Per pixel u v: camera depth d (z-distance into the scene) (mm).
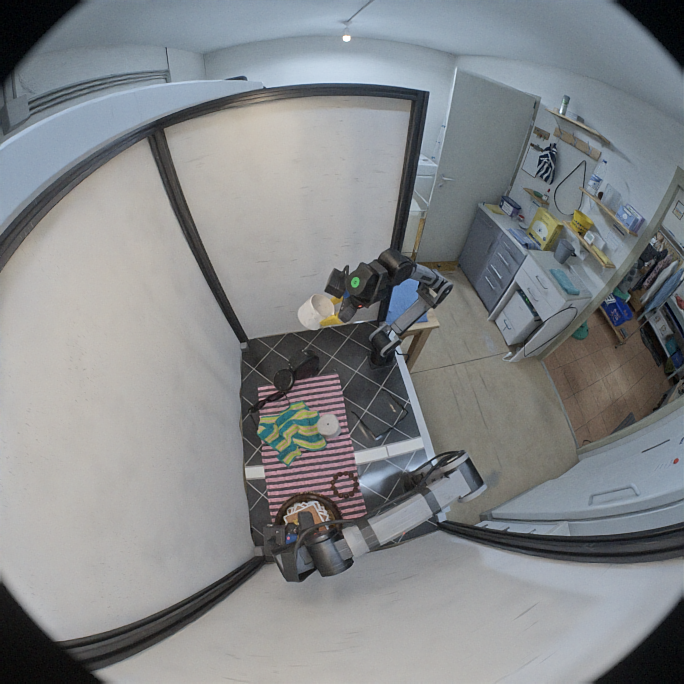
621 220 836
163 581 194
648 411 1585
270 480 724
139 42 418
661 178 470
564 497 788
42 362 140
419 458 782
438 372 1977
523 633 81
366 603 274
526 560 236
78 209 189
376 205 658
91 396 219
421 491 364
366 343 1042
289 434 792
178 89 62
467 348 2113
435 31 1010
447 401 1835
